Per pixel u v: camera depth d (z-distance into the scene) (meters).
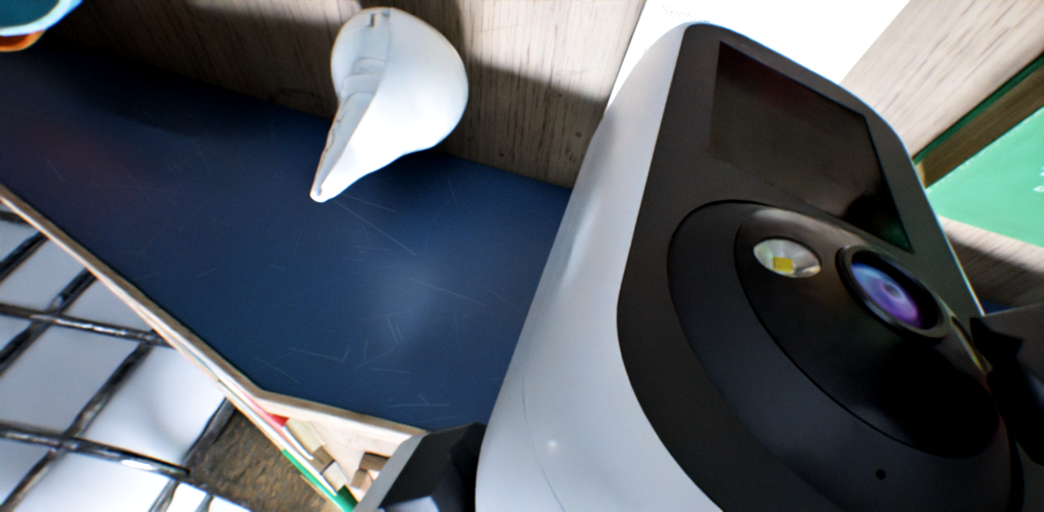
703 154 0.096
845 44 0.255
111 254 0.300
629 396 0.055
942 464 0.060
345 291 0.309
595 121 0.331
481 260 0.336
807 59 0.264
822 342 0.062
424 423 0.274
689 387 0.059
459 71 0.275
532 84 0.319
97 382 1.106
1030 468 0.073
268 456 1.369
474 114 0.349
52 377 1.110
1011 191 0.276
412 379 0.286
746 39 0.147
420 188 0.361
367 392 0.278
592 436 0.053
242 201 0.332
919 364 0.063
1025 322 0.058
